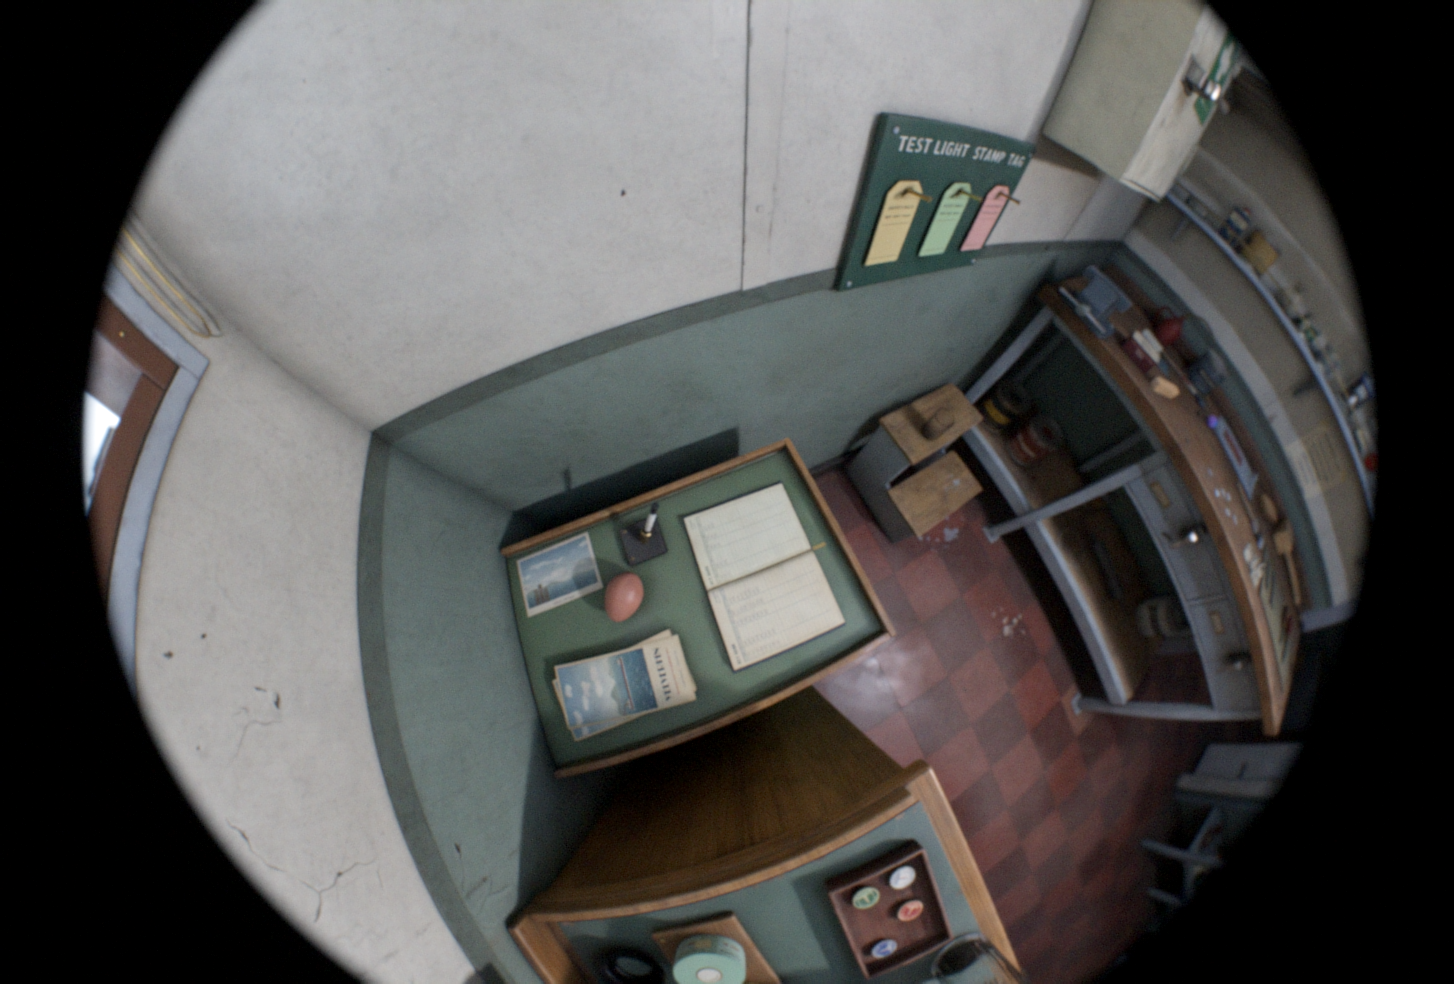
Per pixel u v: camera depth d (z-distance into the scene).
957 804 0.742
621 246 0.290
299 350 0.186
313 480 0.205
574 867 0.242
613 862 0.250
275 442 0.166
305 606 0.155
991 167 0.321
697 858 0.238
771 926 0.164
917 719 0.918
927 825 0.212
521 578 0.506
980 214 0.389
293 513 0.172
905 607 1.110
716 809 0.335
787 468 0.604
